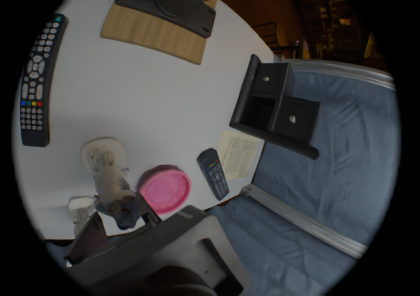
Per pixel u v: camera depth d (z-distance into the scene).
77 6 0.069
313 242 0.274
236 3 1.007
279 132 0.262
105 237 0.072
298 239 0.300
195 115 0.273
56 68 0.090
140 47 0.163
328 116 0.331
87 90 0.134
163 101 0.220
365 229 0.162
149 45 0.161
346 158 0.282
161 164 0.255
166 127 0.239
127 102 0.181
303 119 0.225
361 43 1.675
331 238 0.233
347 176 0.269
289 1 1.749
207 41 0.232
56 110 0.108
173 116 0.242
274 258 0.231
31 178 0.083
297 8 2.056
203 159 0.297
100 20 0.106
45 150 0.103
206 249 0.052
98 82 0.142
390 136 0.141
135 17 0.129
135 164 0.218
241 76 0.326
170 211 0.269
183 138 0.271
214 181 0.341
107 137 0.174
